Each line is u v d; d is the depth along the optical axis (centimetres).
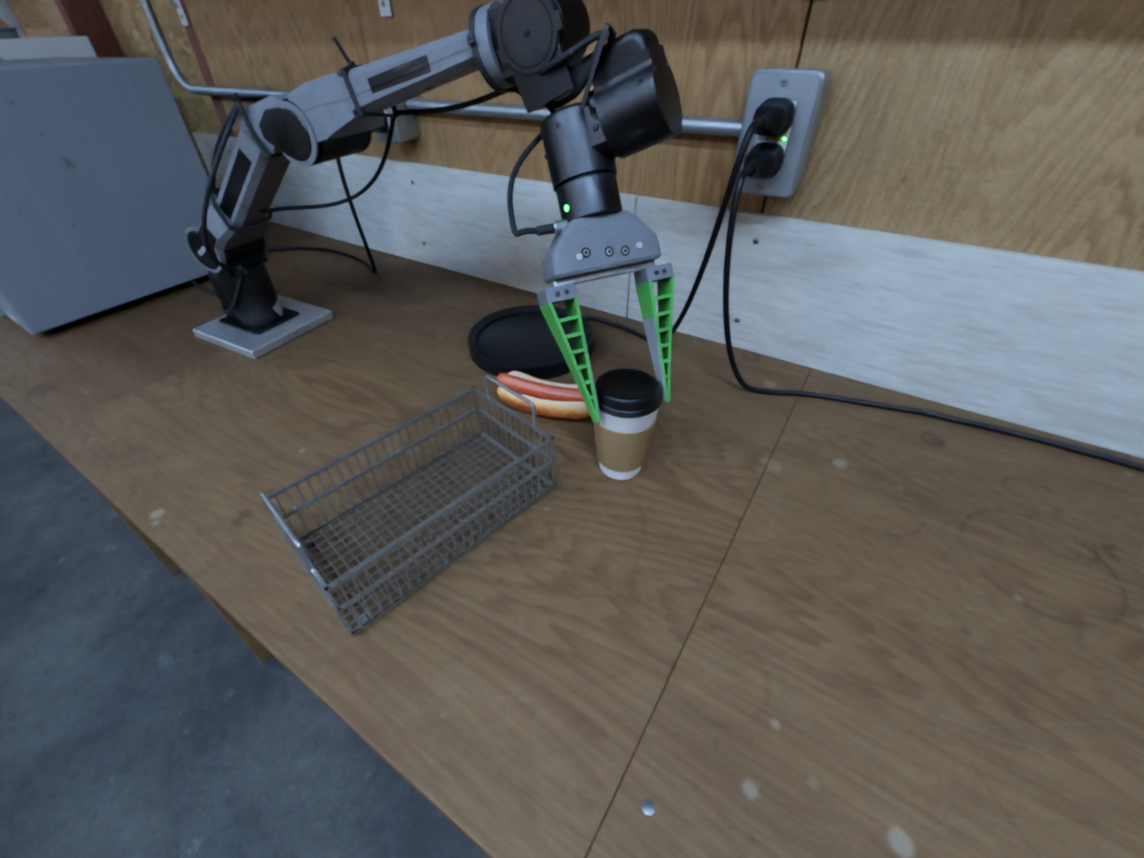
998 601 39.1
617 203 40.5
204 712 117.0
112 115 73.1
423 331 75.6
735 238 62.3
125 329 78.1
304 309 79.2
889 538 44.0
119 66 72.0
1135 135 40.9
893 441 54.1
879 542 43.7
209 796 104.0
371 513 46.4
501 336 70.7
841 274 57.9
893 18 45.1
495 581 41.4
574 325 42.8
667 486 49.5
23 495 173.6
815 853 27.5
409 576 42.0
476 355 66.1
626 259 41.5
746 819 28.7
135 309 83.8
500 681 35.1
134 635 132.3
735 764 30.9
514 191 76.9
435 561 42.0
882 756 31.0
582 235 40.1
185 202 84.4
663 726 32.6
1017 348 52.3
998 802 29.1
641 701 33.9
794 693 34.1
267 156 51.6
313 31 83.3
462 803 29.6
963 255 50.6
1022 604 38.8
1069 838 27.7
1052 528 44.5
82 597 141.5
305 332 75.9
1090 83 40.8
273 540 45.2
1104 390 50.1
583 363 43.3
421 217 91.4
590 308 80.6
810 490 48.7
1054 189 45.3
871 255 55.2
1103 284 46.0
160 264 84.4
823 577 41.1
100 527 161.6
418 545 44.5
